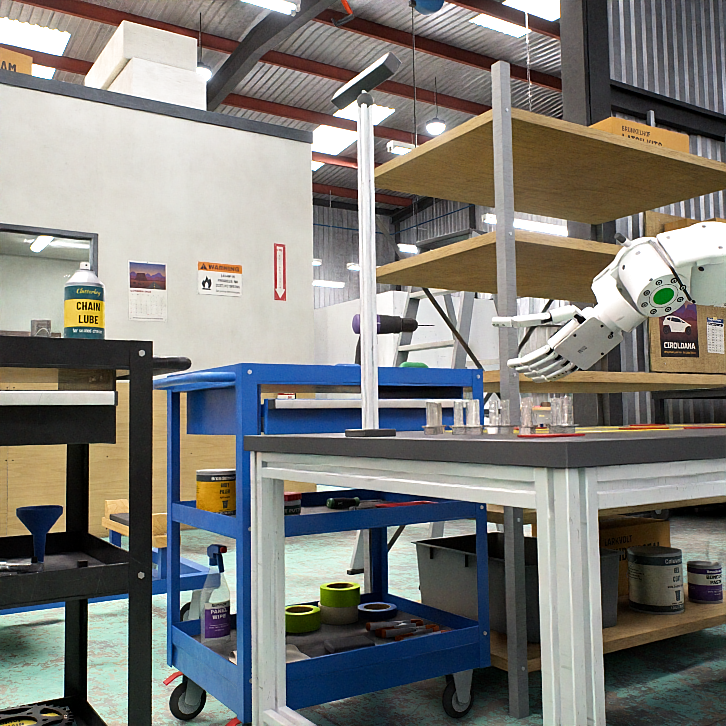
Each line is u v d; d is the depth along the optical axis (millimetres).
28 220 5320
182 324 5841
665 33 6511
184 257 5884
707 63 6783
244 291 6123
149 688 1212
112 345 1220
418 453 1101
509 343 2112
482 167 2603
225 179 6102
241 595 1711
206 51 12076
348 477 1271
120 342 1227
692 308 6234
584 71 5837
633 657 2548
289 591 3623
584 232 5797
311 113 14179
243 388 1738
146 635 1215
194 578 2856
